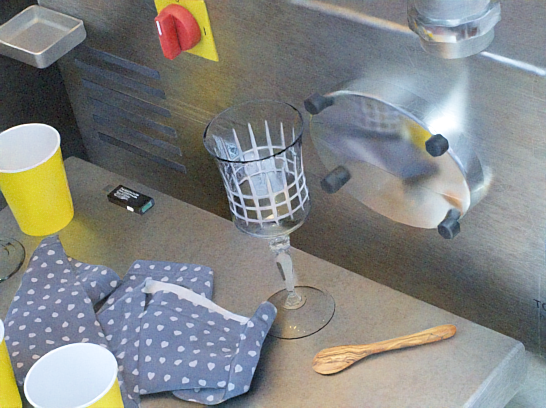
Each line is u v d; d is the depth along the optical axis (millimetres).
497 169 1284
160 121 1588
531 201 1279
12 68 1711
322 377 1347
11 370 1354
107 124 1661
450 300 1438
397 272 1468
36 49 1573
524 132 1235
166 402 1358
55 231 1573
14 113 1734
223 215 1616
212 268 1486
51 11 1594
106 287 1474
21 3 1692
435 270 1426
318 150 1395
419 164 1307
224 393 1328
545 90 1191
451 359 1336
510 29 1231
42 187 1532
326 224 1499
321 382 1343
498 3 1198
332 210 1478
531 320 1375
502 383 1326
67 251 1546
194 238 1526
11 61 1707
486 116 1254
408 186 1334
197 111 1531
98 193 1612
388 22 1272
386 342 1354
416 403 1304
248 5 1375
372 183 1366
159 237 1537
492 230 1336
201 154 1574
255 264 1480
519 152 1253
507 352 1331
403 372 1334
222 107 1498
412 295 1475
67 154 1817
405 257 1445
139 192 1600
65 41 1554
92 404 1246
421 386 1318
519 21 1238
